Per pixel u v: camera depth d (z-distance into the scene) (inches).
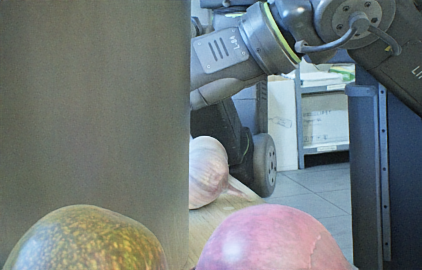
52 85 17.94
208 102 29.25
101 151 18.81
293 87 190.39
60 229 14.58
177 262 21.29
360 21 27.68
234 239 15.53
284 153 192.16
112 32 18.43
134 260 14.54
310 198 167.79
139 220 19.82
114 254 14.39
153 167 19.95
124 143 19.15
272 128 190.68
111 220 15.02
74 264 14.08
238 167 46.03
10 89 17.72
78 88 18.20
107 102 18.66
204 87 29.18
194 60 29.36
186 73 21.28
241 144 45.60
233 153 44.87
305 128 194.76
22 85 17.74
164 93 20.03
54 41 17.73
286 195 171.20
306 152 192.92
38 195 18.49
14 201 18.46
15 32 17.41
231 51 29.23
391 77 30.38
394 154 53.59
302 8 28.04
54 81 17.93
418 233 53.76
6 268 14.74
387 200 54.17
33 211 18.58
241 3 48.98
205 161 26.77
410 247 54.17
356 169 55.08
